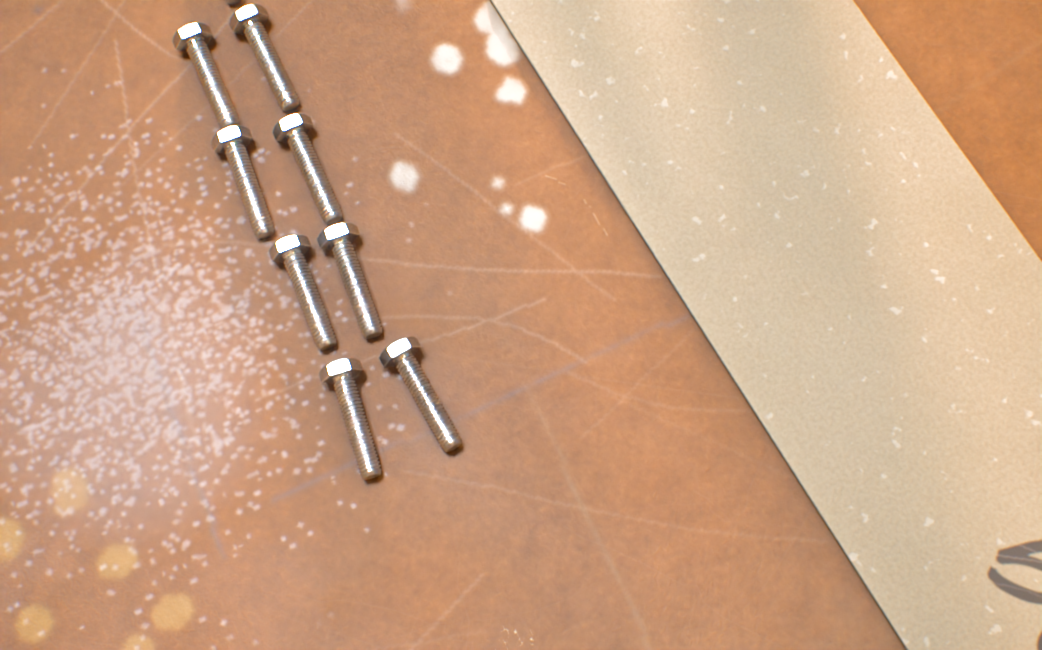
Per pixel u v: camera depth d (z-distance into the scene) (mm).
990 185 485
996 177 485
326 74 501
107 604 453
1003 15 502
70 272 484
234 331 477
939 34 500
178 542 458
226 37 506
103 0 511
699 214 482
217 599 453
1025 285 472
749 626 447
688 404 466
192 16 509
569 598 450
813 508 456
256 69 503
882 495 454
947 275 474
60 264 484
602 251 481
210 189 491
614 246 482
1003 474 455
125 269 483
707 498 458
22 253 486
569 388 469
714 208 482
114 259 484
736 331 470
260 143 495
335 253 478
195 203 489
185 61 504
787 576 451
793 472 458
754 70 495
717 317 472
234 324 477
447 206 487
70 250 486
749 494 458
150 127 497
